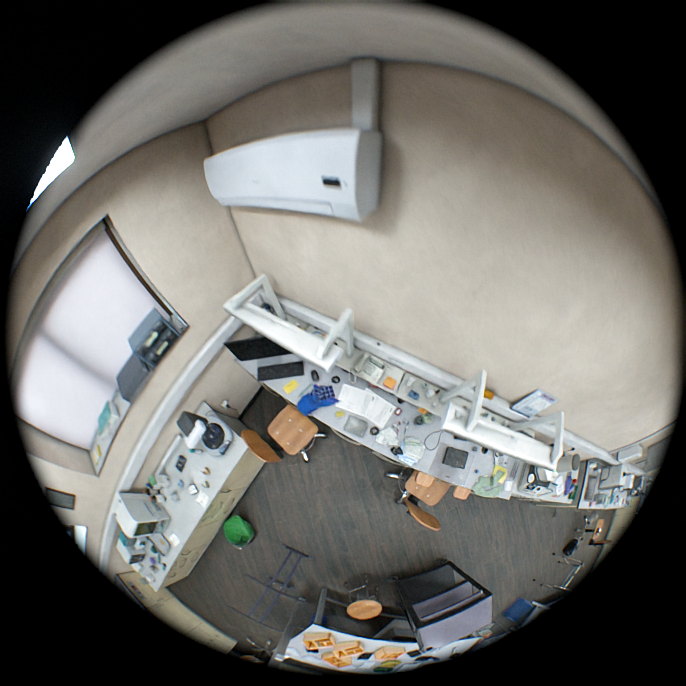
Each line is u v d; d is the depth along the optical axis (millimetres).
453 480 1142
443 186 469
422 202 551
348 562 1226
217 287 1265
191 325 1170
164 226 700
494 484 1035
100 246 457
